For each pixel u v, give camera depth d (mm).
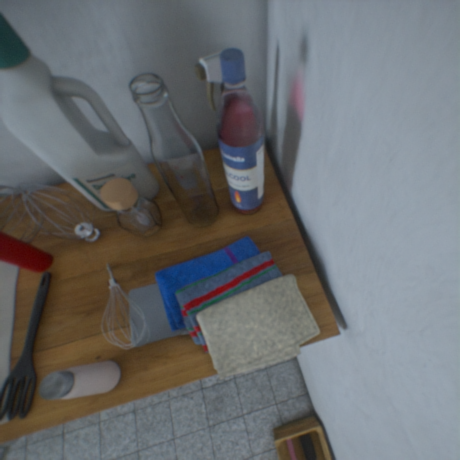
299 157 417
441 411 237
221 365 372
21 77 277
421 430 282
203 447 1064
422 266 207
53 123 320
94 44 354
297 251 465
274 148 556
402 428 327
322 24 251
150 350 400
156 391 376
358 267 319
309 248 504
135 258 464
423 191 185
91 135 377
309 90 317
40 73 286
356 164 260
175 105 467
